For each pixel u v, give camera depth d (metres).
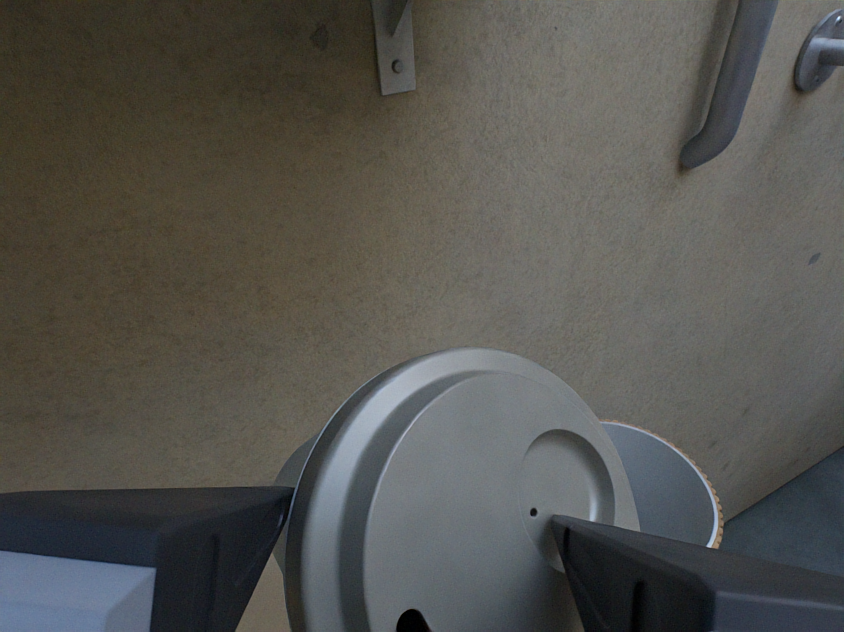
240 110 0.265
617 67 0.364
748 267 0.613
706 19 0.378
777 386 0.890
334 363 0.388
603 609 0.077
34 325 0.275
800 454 1.241
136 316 0.298
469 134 0.336
